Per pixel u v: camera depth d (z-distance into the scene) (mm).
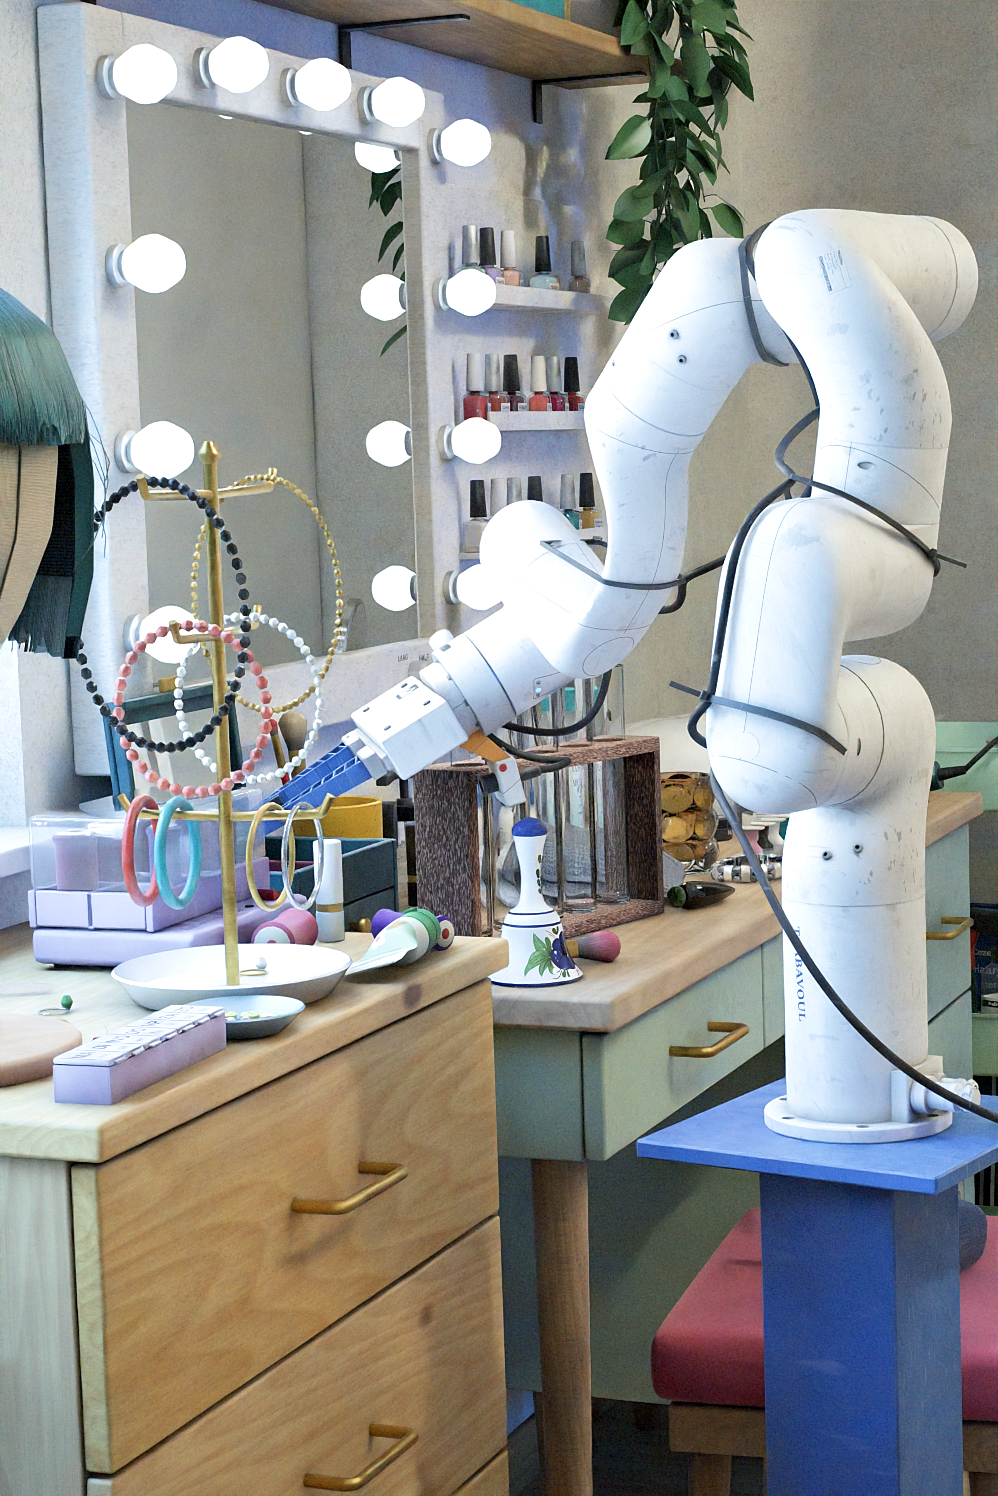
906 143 3806
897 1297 1876
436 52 2934
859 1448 1901
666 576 2039
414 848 2507
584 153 3332
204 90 2379
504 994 2103
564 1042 2099
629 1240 2978
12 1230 1557
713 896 2453
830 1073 1886
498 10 2694
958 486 3830
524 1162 3014
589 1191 2989
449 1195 1976
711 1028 2314
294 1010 1754
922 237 1881
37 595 1705
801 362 1929
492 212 3060
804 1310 1913
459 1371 1995
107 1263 1545
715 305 1925
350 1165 1828
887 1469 1891
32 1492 1571
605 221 3399
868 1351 1889
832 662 1784
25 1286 1558
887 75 3805
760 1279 2395
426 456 2823
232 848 1848
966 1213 2376
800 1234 1909
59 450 1696
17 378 1570
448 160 2965
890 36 3798
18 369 1572
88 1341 1548
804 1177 1834
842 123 3835
